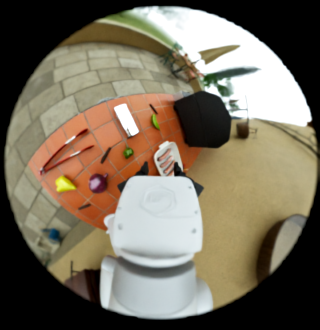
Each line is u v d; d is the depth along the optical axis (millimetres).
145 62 632
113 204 254
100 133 192
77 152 132
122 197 71
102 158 206
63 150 98
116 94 655
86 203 166
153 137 356
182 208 60
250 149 424
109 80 470
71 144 119
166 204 66
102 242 240
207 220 265
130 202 66
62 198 87
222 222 209
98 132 186
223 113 224
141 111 283
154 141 364
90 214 170
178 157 467
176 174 141
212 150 759
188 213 55
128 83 689
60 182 80
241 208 193
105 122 194
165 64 960
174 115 436
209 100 230
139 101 261
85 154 165
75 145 132
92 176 159
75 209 123
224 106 197
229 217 205
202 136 406
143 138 320
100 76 339
